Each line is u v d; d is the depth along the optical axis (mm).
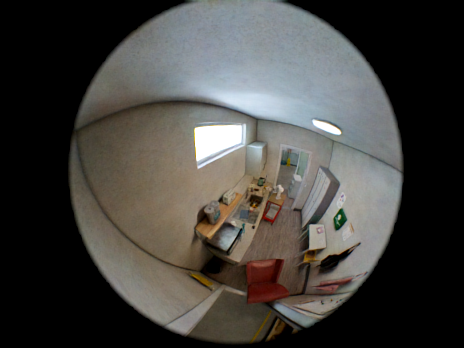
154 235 333
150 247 236
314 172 1959
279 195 2150
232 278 844
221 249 864
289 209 2783
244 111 1265
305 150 1928
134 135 205
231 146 1470
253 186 2511
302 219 2086
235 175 1652
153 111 277
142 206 296
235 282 731
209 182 1021
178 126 520
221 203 1260
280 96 410
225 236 1055
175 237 558
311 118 626
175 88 230
